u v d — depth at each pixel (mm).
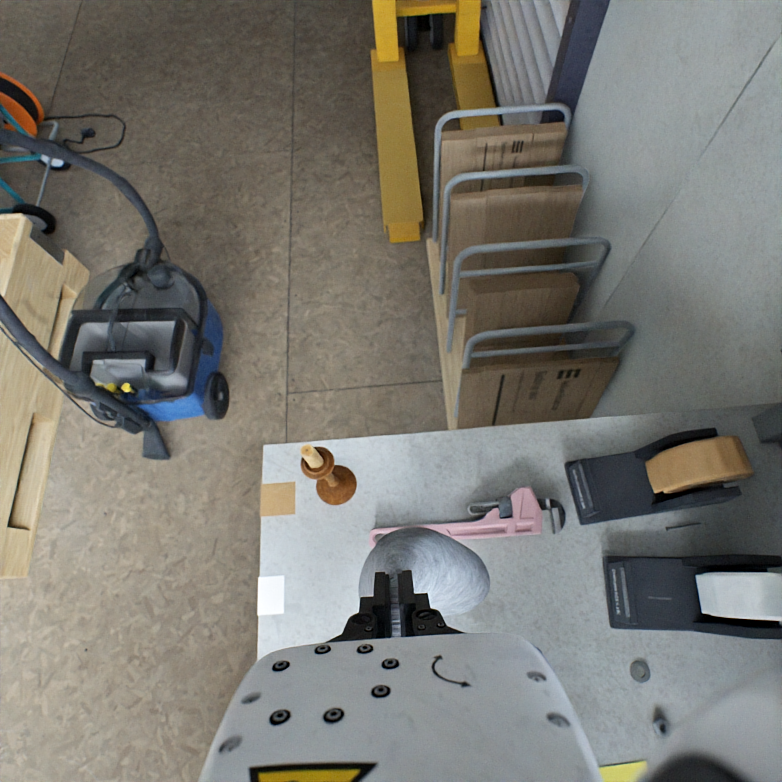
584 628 616
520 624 620
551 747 110
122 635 1456
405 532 371
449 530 651
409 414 1687
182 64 2433
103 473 1647
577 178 1457
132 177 2154
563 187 1313
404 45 2425
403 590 215
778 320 723
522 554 652
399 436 720
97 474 1647
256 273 1932
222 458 1652
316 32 2489
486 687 132
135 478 1637
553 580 638
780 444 691
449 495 685
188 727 1361
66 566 1537
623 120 1142
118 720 1373
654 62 991
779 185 699
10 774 1333
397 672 140
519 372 1236
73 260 1872
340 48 2434
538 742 112
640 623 599
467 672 139
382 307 1851
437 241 1866
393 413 1691
